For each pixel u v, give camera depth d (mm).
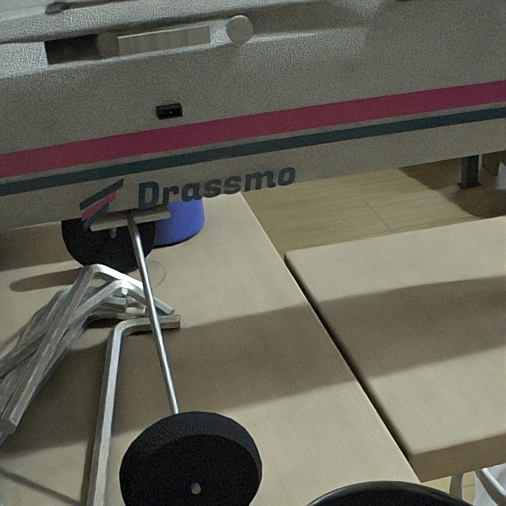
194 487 449
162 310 629
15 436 544
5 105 436
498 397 553
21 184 457
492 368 576
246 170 491
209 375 582
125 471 440
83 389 577
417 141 509
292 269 686
